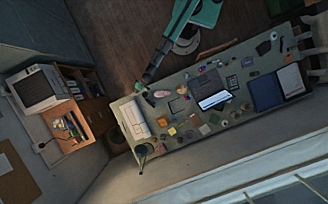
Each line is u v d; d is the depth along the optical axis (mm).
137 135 1693
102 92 2335
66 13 2073
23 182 1216
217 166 1125
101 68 2343
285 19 2118
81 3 2198
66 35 1861
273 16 2058
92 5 2197
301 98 1634
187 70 1551
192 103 1606
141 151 1298
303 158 1072
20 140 1335
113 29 2239
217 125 1635
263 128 1404
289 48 1440
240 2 2107
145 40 2246
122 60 2309
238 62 1517
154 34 2226
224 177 1122
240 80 1545
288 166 1086
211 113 1615
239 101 1581
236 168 1106
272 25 2138
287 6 2085
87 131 1609
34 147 1398
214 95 1524
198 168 1260
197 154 1474
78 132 1568
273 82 1531
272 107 1532
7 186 1114
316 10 1949
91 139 1622
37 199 1276
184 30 2054
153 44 2251
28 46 1237
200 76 1541
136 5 2171
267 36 1465
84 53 2111
